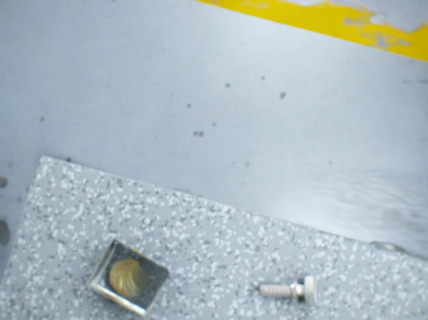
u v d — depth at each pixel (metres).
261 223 0.563
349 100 1.492
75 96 1.492
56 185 0.566
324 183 1.473
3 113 1.488
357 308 0.556
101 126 1.485
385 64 1.501
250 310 0.556
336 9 1.513
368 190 1.471
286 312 0.555
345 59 1.502
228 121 1.487
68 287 0.557
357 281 0.558
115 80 1.496
